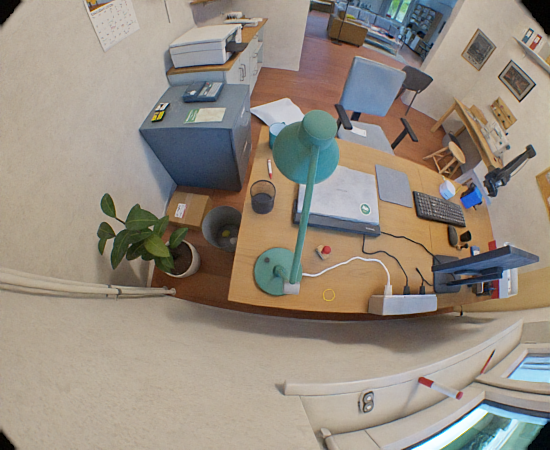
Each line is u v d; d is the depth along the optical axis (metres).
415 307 0.500
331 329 0.951
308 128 0.235
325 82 2.107
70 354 0.157
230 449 0.115
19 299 0.161
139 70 0.651
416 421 0.190
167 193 1.376
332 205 0.658
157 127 0.843
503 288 0.465
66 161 0.434
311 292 0.597
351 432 0.218
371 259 0.634
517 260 0.250
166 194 1.363
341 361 0.456
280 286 0.580
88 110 0.459
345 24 2.379
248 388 0.281
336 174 0.699
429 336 0.616
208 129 0.860
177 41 0.711
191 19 0.800
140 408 0.138
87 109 0.451
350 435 0.209
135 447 0.069
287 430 0.164
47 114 0.264
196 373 0.298
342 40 2.966
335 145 0.299
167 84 0.955
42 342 0.124
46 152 0.321
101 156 0.633
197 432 0.133
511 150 0.897
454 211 0.717
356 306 0.588
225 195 1.490
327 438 0.195
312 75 2.148
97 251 0.700
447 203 0.729
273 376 0.348
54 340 0.156
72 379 0.109
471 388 0.204
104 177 0.688
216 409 0.195
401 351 0.488
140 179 0.998
